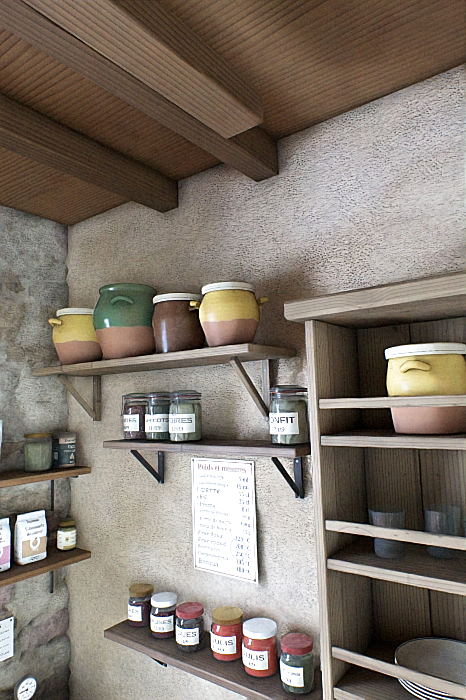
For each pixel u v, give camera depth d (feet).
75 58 2.945
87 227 6.380
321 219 4.300
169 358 4.236
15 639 5.530
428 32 3.289
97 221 6.258
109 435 5.864
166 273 5.473
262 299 4.188
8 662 5.457
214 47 3.368
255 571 4.425
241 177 4.849
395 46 3.412
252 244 4.783
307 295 4.371
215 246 5.043
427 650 3.235
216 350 3.918
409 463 3.575
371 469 3.746
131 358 4.540
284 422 3.844
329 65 3.587
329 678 3.068
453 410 2.951
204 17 3.101
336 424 3.451
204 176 5.161
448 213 3.669
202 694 4.727
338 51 3.445
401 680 3.002
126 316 4.752
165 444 4.439
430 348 2.984
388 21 3.182
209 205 5.086
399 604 3.551
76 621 6.038
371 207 4.035
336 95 3.947
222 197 4.986
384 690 3.011
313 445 3.245
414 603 3.488
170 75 2.776
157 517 5.294
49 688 5.811
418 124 3.799
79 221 6.465
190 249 5.247
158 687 5.126
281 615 4.286
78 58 2.946
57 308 6.414
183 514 5.063
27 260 6.136
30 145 3.979
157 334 4.492
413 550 3.247
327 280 4.252
